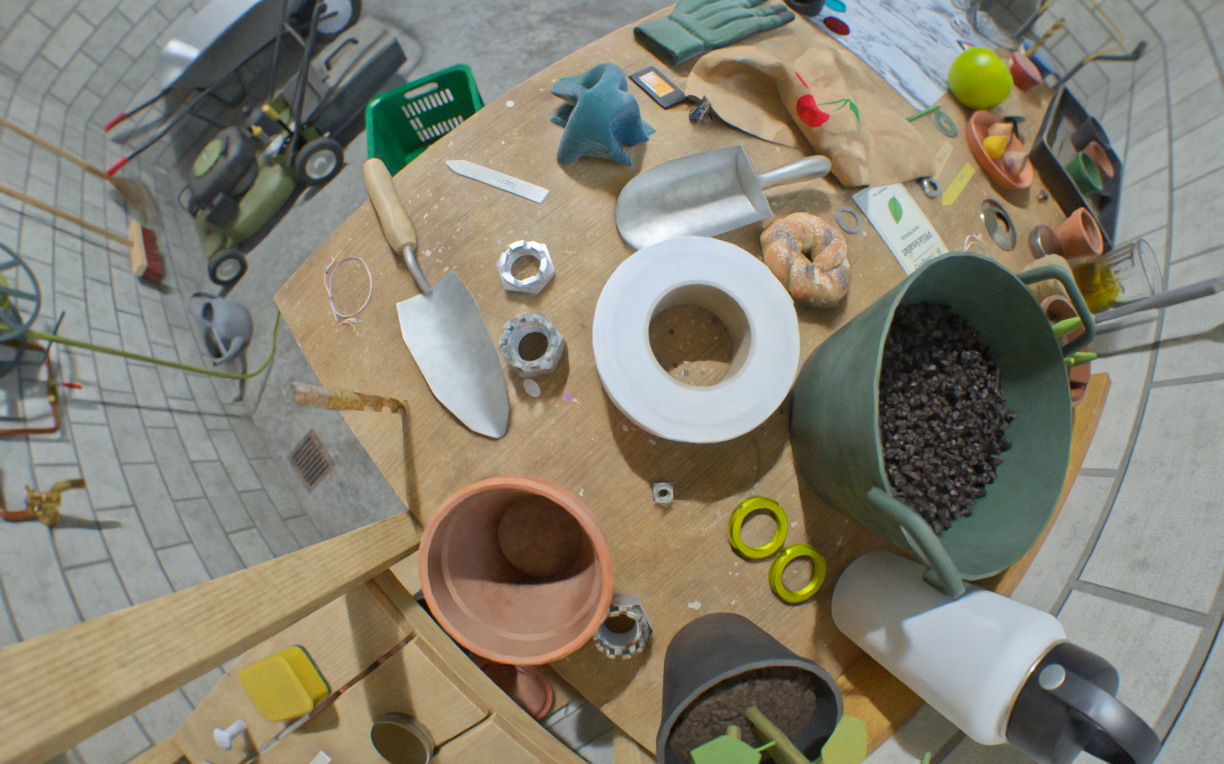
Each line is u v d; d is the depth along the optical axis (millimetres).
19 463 291
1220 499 85
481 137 364
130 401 686
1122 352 249
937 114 366
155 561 540
